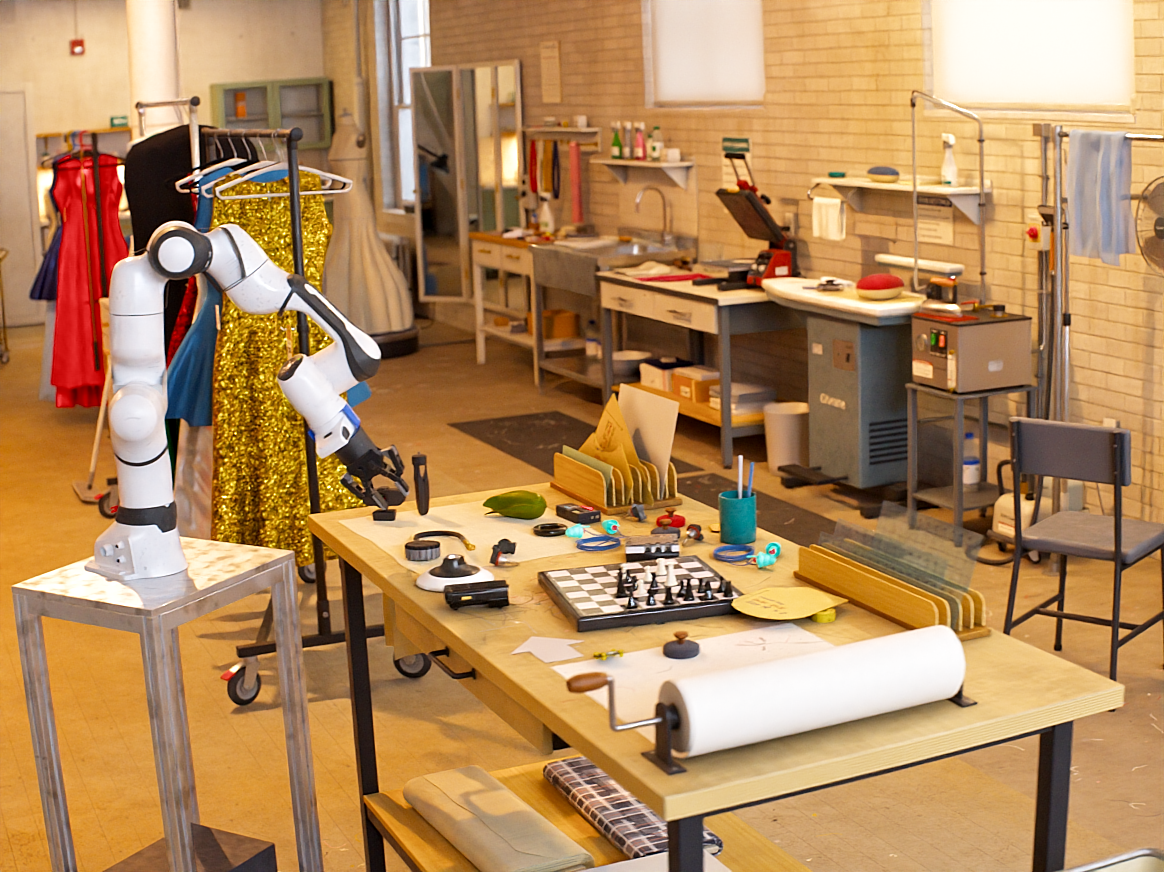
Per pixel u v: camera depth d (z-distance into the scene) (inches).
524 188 458.11
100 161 379.30
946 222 291.08
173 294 256.62
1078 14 254.84
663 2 381.90
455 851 142.86
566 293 446.80
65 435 381.34
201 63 614.63
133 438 129.60
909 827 164.94
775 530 277.80
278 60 626.18
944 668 98.35
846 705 95.97
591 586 124.54
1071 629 221.51
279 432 217.10
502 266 432.06
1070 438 191.41
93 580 133.16
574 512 146.39
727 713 92.75
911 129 297.49
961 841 160.91
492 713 201.81
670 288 333.45
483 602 123.21
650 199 394.62
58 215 378.69
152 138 252.13
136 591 129.86
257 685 206.84
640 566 129.17
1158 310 244.68
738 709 93.02
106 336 342.02
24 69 588.51
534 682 107.83
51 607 130.33
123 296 130.04
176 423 264.15
